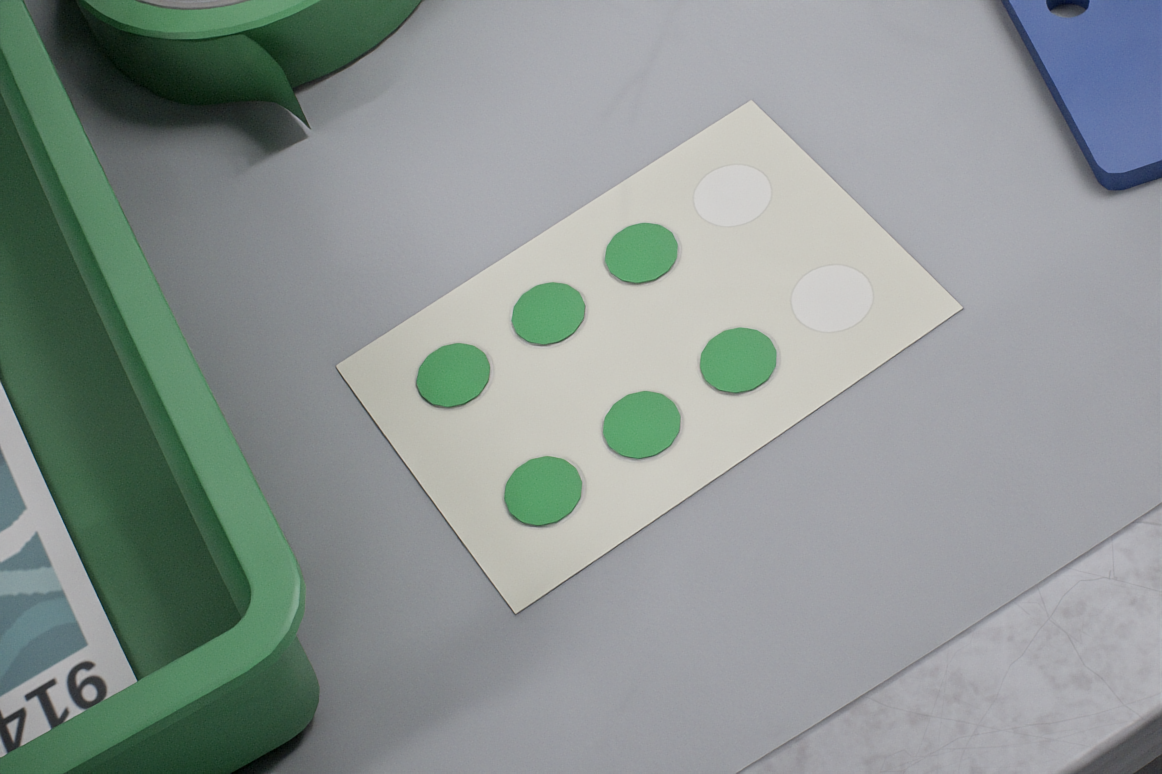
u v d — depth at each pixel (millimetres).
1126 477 384
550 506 400
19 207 469
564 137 457
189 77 473
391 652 388
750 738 366
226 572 400
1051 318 408
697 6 474
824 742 303
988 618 311
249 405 428
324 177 462
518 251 439
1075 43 442
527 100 466
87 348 440
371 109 472
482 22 483
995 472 390
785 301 421
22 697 389
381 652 388
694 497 397
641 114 457
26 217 466
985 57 451
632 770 366
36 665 393
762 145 446
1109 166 421
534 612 388
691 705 371
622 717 372
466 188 453
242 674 334
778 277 424
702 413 408
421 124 467
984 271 418
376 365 428
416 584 396
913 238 425
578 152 454
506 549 397
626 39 472
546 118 461
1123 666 303
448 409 418
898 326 412
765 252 429
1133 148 422
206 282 449
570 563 392
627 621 384
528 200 448
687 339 419
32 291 453
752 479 398
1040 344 405
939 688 306
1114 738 296
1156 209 420
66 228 461
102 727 331
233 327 441
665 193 442
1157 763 350
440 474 409
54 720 385
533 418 414
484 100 468
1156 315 404
